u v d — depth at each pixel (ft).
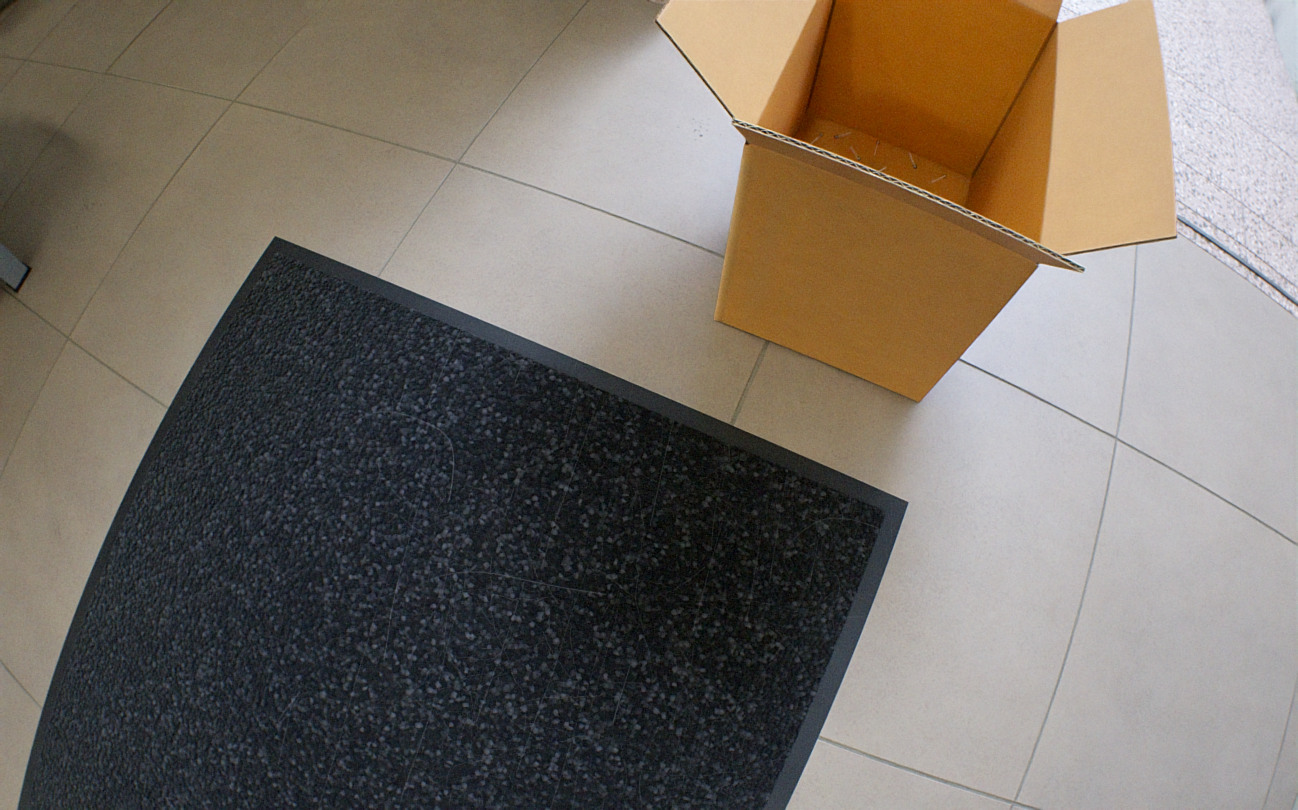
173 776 2.299
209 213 3.189
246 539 2.641
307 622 2.547
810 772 2.427
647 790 2.384
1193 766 2.359
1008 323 3.031
